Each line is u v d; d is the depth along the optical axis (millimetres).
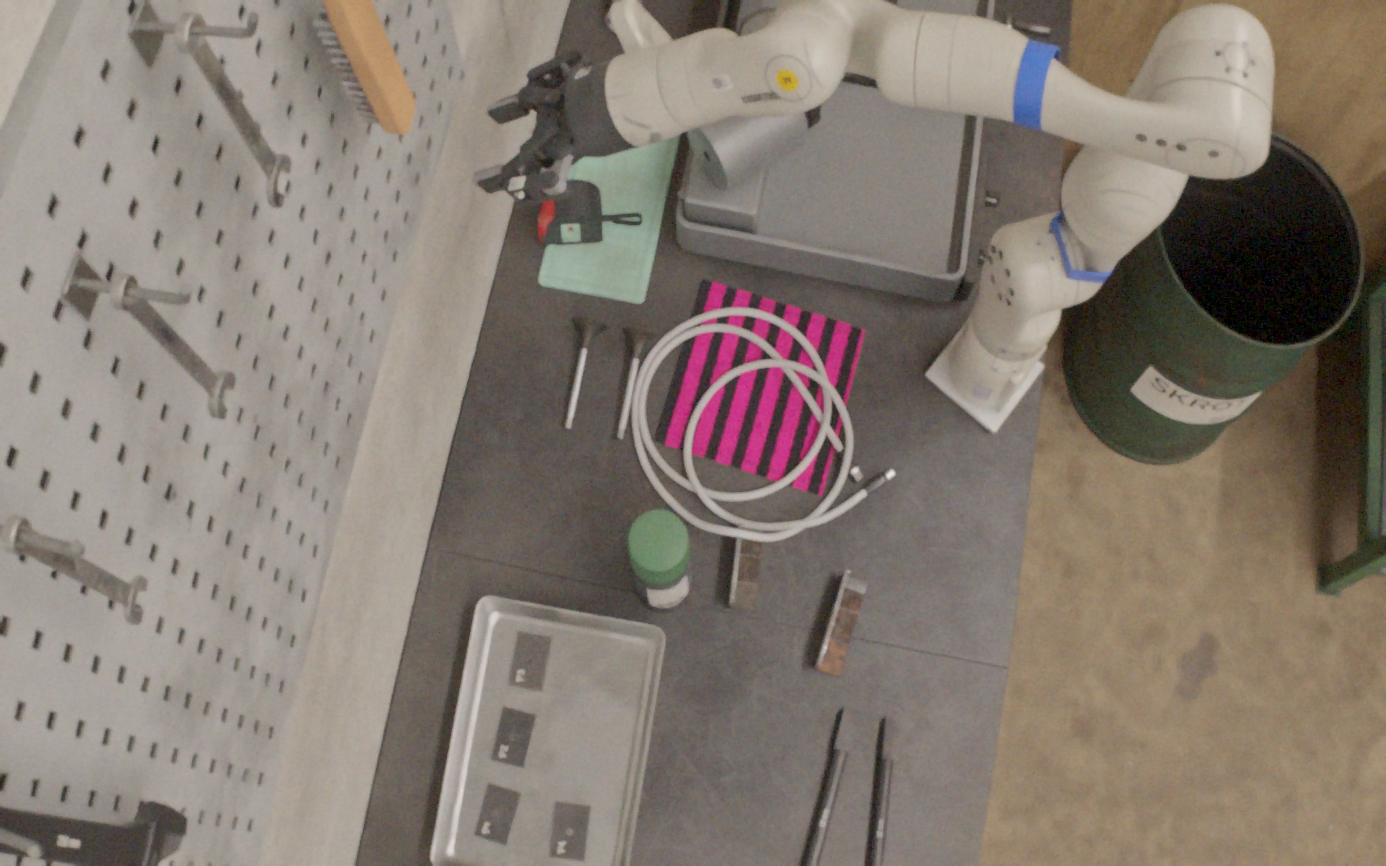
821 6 961
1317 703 2332
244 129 726
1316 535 2430
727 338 1596
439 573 1517
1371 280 2363
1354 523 2435
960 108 939
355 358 1111
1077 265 1257
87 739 719
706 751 1453
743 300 1610
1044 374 2536
